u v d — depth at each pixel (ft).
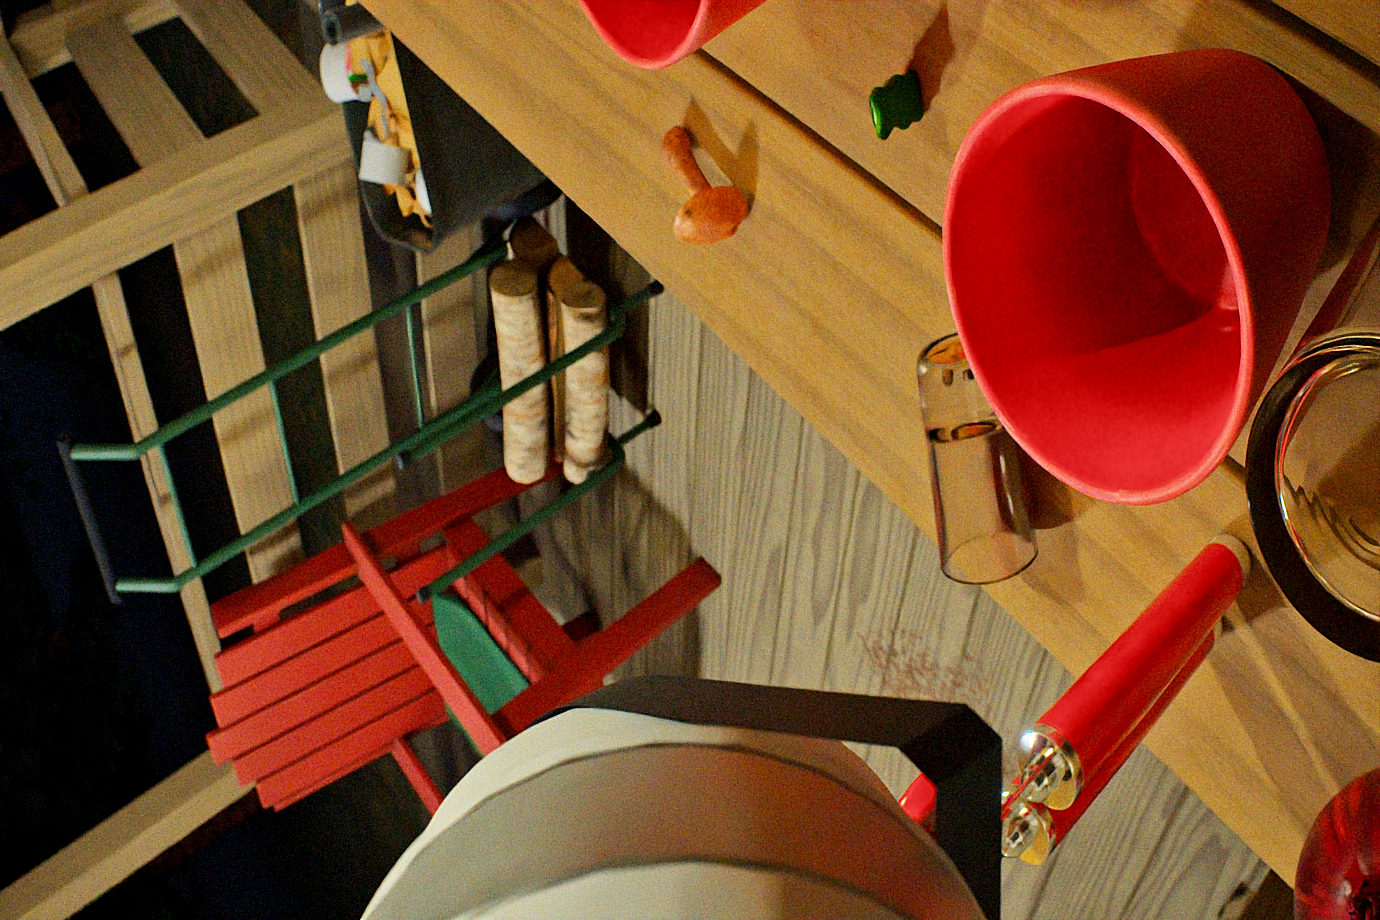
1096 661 1.279
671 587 8.160
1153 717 1.363
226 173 6.716
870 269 1.773
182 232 6.678
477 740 7.363
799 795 0.338
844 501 6.819
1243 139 1.010
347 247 7.746
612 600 9.854
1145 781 5.632
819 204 1.812
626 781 0.333
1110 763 1.311
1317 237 1.104
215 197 6.735
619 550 9.394
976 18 1.450
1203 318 1.288
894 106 1.537
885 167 1.672
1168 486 1.079
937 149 1.582
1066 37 1.355
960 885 0.365
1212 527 1.430
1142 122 0.967
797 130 1.798
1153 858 5.783
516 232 7.520
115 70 7.524
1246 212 0.959
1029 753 1.223
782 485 7.263
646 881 0.282
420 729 9.406
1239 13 1.170
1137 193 1.324
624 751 0.351
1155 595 1.544
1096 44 1.326
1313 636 1.358
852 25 1.623
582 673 7.651
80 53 7.662
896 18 1.555
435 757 16.685
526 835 0.318
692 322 7.422
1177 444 1.127
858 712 0.428
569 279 7.385
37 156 7.072
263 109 7.283
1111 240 1.320
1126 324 1.292
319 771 8.883
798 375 2.007
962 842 0.389
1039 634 1.753
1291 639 1.386
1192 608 1.318
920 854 0.349
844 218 1.779
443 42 2.612
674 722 0.484
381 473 8.939
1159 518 1.495
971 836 0.393
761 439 7.270
